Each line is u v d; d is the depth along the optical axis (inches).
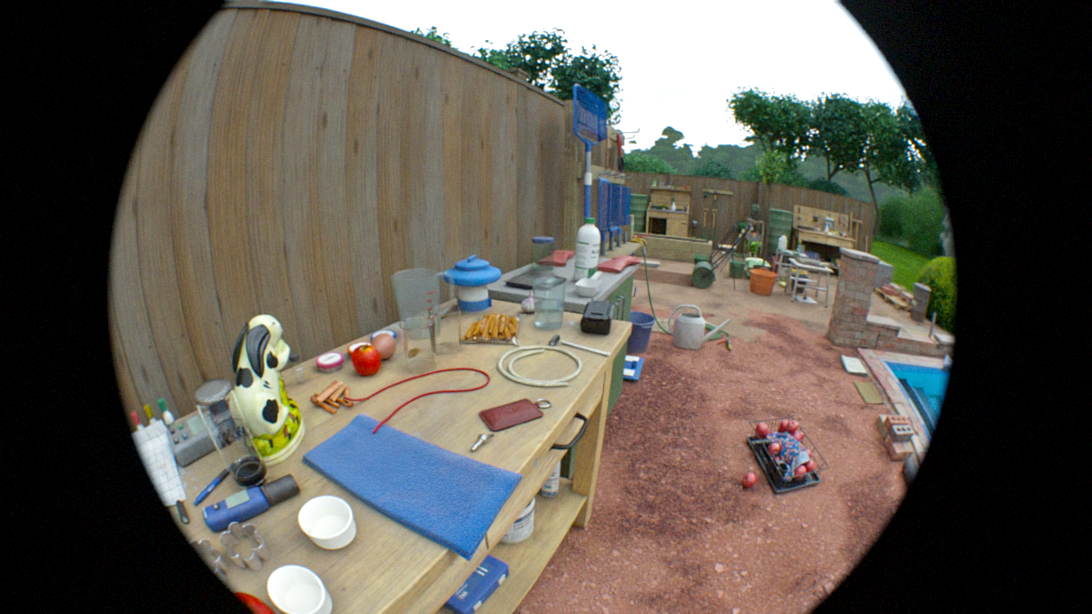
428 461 18.02
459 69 46.46
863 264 92.06
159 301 17.15
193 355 20.62
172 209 17.39
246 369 15.49
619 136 96.35
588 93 69.14
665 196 331.36
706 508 48.26
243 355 15.73
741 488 51.06
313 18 23.89
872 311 140.45
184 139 16.60
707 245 244.74
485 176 57.52
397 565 11.37
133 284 14.17
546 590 36.16
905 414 51.35
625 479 57.85
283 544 10.58
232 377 24.63
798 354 101.14
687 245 252.00
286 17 20.93
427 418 22.59
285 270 29.59
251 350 15.76
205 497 10.89
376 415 22.37
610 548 43.01
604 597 34.35
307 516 11.85
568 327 38.96
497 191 61.37
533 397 25.59
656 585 35.12
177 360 18.99
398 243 43.20
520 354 31.81
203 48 14.05
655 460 62.22
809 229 230.87
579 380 27.97
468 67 48.20
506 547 36.29
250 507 11.24
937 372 64.39
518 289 50.50
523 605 33.59
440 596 15.07
